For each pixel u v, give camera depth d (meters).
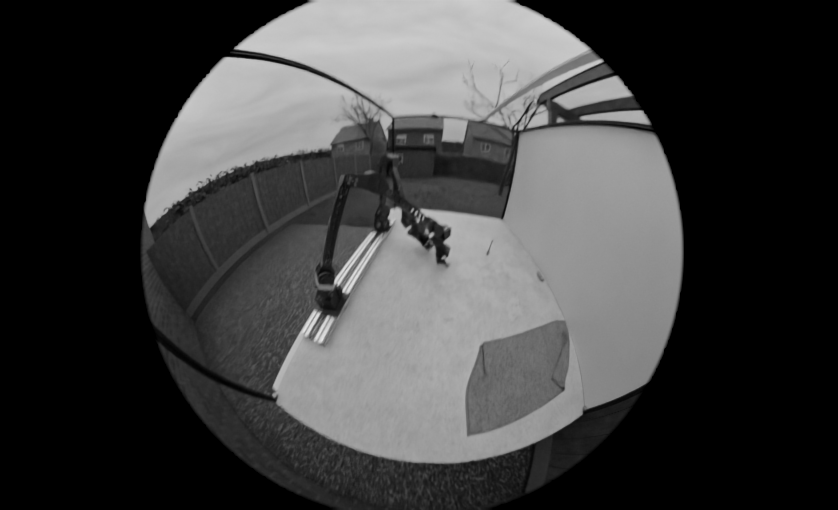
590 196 0.340
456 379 0.371
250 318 1.041
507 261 0.900
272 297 1.399
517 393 0.271
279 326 1.103
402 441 0.185
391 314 0.602
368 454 0.295
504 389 0.301
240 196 1.779
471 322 0.561
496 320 0.556
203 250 0.907
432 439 0.190
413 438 0.196
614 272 0.204
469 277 0.787
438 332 0.533
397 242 1.076
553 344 0.386
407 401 0.312
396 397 0.323
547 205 0.735
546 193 0.731
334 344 0.463
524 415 0.184
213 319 0.681
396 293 0.699
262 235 2.706
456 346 0.478
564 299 0.518
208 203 0.891
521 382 0.303
